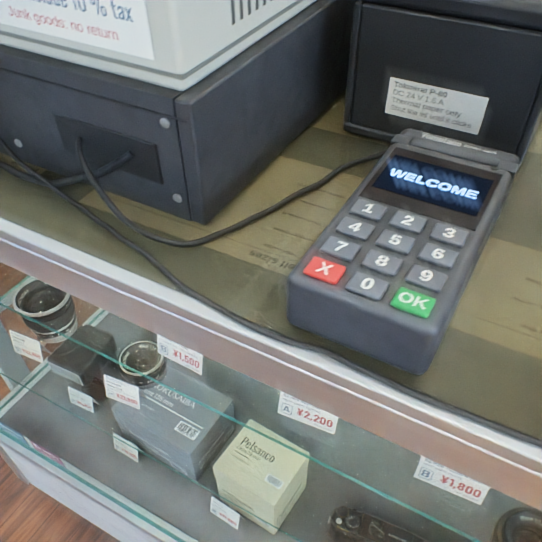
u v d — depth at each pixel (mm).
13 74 368
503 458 269
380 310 268
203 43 311
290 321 307
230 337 322
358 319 276
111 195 410
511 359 299
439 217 315
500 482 283
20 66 359
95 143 371
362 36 399
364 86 424
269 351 310
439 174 345
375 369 296
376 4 383
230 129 355
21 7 331
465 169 349
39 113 382
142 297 343
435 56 383
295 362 304
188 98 311
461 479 411
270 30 371
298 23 388
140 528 829
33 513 1130
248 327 313
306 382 313
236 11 328
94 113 353
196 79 318
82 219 390
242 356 329
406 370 285
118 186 393
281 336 306
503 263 352
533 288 336
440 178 342
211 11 307
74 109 360
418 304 264
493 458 272
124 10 294
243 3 331
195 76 316
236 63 343
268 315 324
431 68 390
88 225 385
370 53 404
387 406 288
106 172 379
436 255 289
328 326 292
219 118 339
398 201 326
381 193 332
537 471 261
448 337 310
